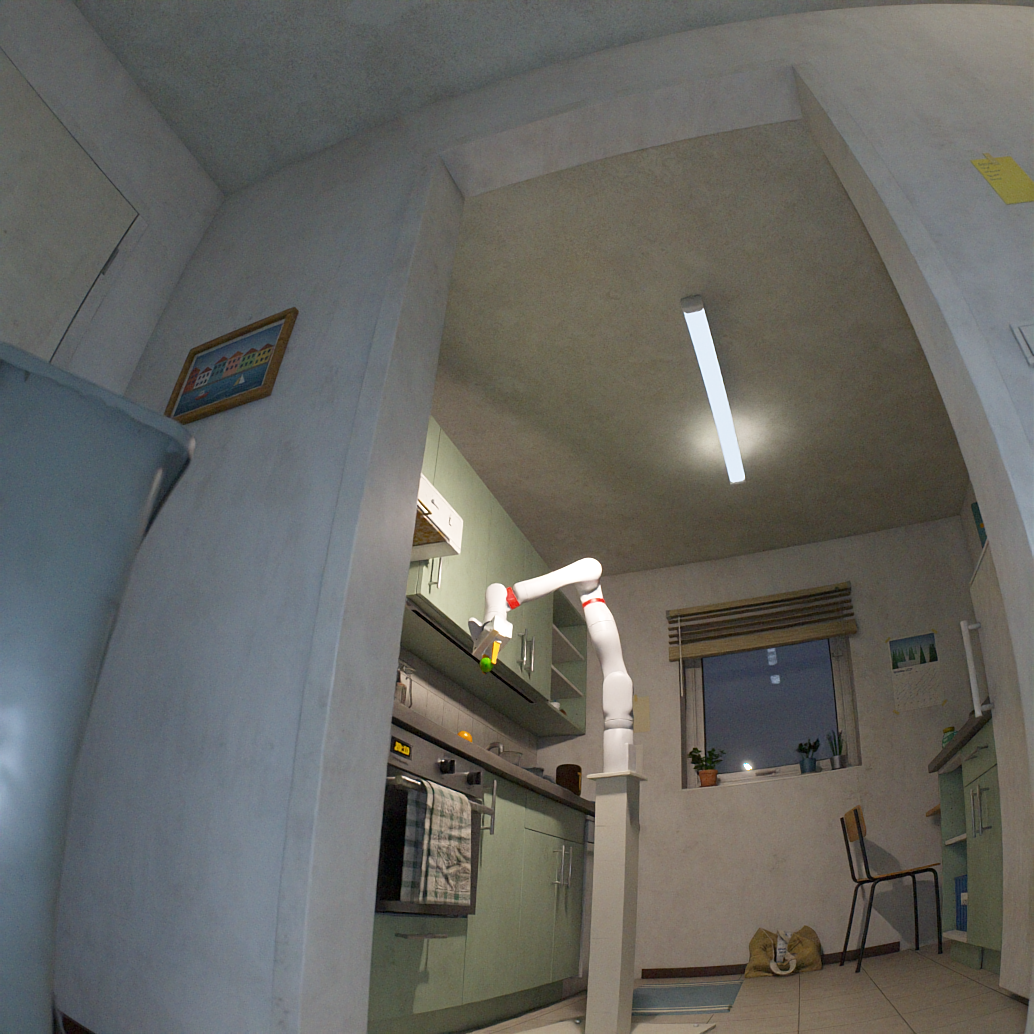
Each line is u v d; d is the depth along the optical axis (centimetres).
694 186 209.4
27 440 57.7
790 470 337.9
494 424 322.2
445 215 160.5
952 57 117.3
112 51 162.2
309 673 95.3
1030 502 66.4
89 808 100.7
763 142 191.1
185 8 153.9
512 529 330.2
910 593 355.1
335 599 100.4
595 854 187.6
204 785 94.3
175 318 179.3
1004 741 137.9
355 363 131.0
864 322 250.4
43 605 53.9
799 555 397.2
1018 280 83.1
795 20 147.8
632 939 173.6
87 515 59.9
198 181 204.8
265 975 74.1
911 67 119.9
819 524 379.5
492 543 305.1
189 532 125.8
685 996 227.7
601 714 396.7
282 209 188.0
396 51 173.8
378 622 106.8
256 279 169.0
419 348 136.3
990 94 106.1
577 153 161.4
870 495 351.9
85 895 91.0
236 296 168.8
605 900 178.0
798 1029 139.4
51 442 59.3
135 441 66.1
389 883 141.1
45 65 137.2
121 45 161.0
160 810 94.9
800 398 292.5
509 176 168.7
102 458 62.8
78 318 153.5
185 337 169.6
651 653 404.4
